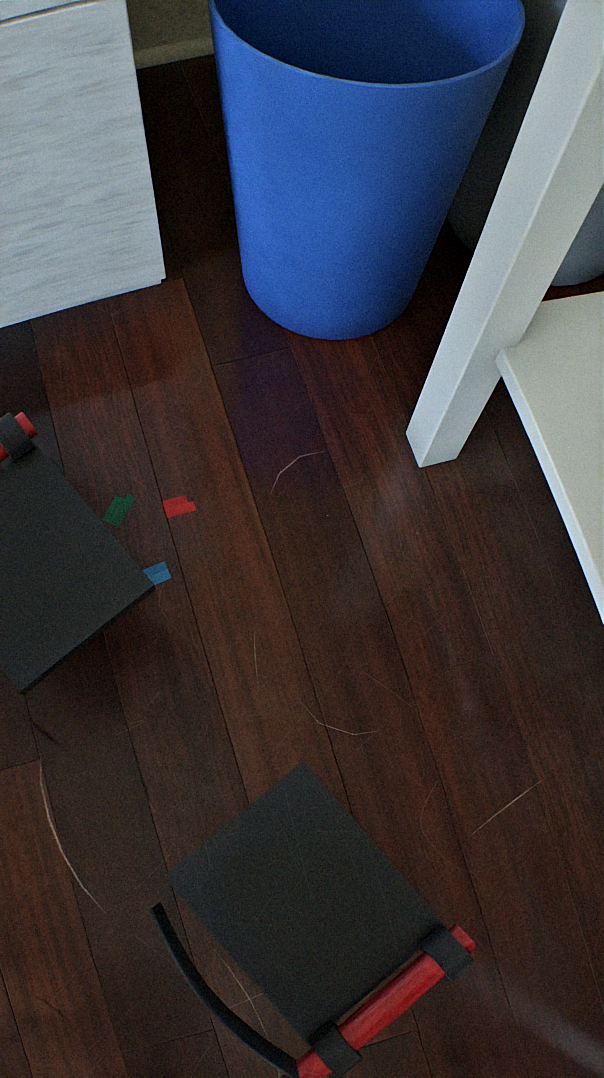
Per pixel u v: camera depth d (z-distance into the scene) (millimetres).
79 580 582
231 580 728
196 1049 639
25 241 598
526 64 548
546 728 700
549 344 561
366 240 612
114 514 739
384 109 465
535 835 680
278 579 728
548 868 673
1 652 570
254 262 708
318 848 541
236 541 736
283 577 729
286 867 538
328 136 497
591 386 554
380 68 632
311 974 522
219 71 514
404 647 715
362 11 579
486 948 659
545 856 676
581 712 703
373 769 692
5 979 650
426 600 725
